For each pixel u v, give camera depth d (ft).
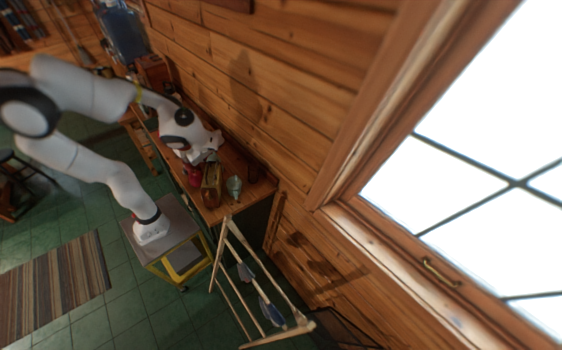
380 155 1.802
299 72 1.784
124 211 6.764
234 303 4.857
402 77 1.188
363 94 1.368
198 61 3.365
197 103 4.390
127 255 5.822
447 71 1.210
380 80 1.245
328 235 2.611
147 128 4.222
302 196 2.684
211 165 2.818
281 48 1.821
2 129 10.610
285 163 2.651
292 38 1.679
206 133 2.320
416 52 1.086
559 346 1.399
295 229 3.329
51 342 4.702
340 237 2.336
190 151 2.631
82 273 5.600
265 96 2.336
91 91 1.484
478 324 1.689
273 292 4.926
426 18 0.963
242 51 2.297
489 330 1.660
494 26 1.003
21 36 9.682
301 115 2.008
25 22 9.460
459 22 1.050
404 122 1.524
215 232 3.320
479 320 1.704
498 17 0.981
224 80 2.946
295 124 2.140
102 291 5.268
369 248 2.136
